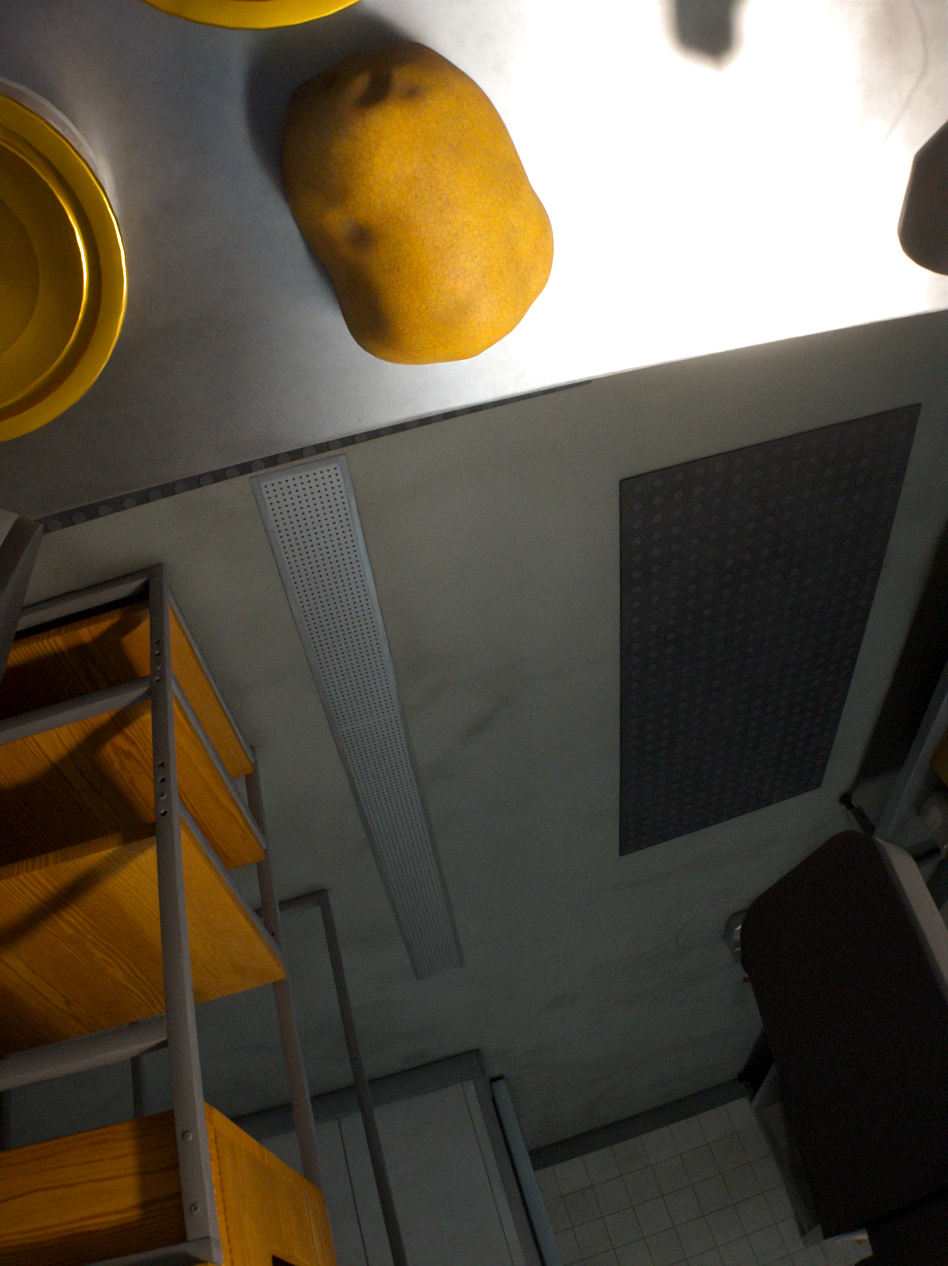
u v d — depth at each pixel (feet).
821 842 8.653
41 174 0.594
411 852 6.690
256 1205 2.695
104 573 4.292
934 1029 0.251
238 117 0.726
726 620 5.833
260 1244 2.591
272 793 5.787
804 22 0.784
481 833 6.784
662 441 4.696
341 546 4.586
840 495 5.324
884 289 1.031
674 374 4.422
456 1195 8.795
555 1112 12.513
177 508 4.167
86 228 0.634
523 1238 8.431
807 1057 0.289
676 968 9.831
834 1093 0.274
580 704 6.035
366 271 0.729
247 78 0.705
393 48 0.663
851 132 0.878
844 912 0.299
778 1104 13.741
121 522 4.128
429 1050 9.516
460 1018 9.120
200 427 0.922
